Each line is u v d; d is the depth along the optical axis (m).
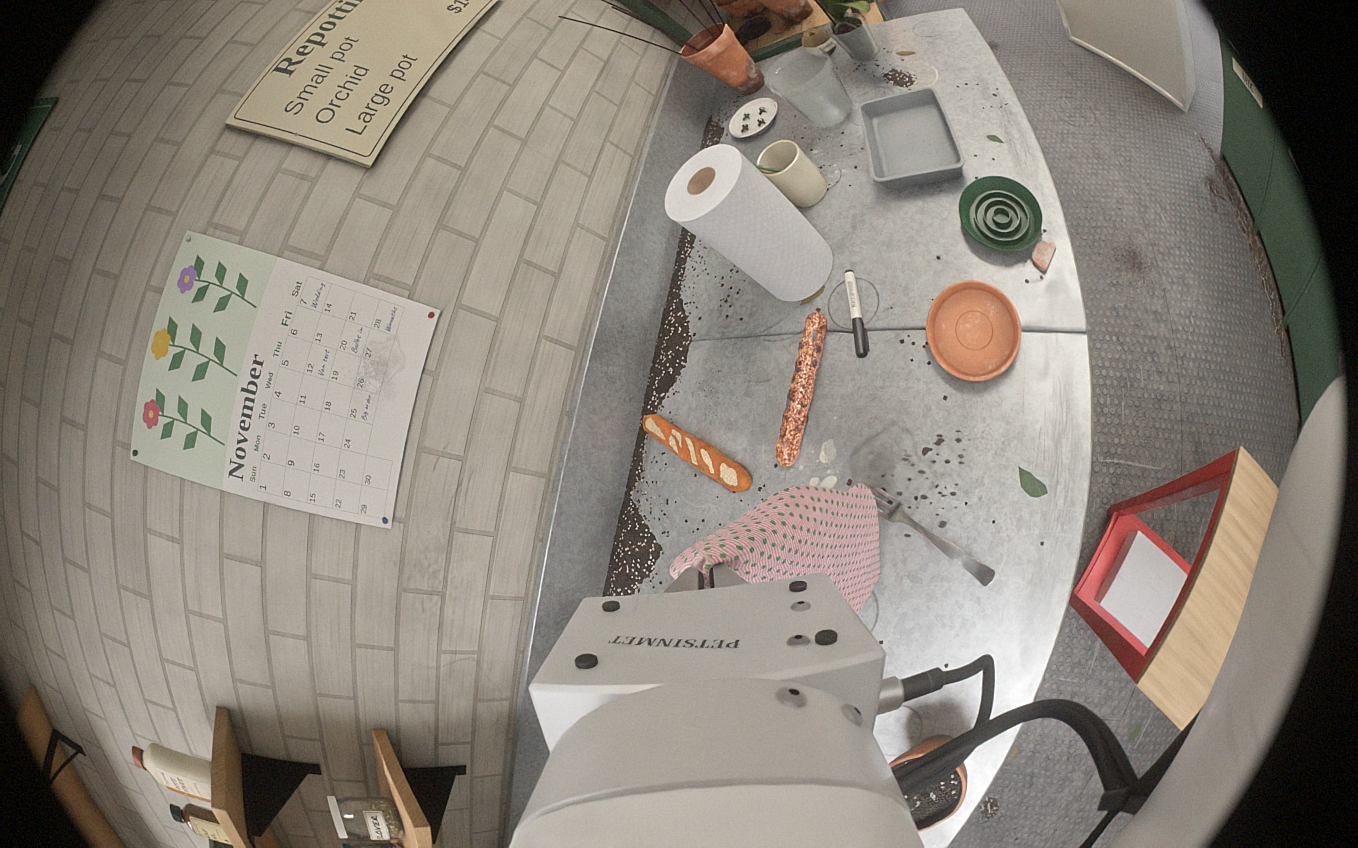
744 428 0.653
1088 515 0.738
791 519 0.274
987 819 0.592
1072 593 0.645
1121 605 0.466
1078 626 0.667
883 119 0.538
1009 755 0.666
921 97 0.460
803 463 0.569
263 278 0.388
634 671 0.097
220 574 0.356
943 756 0.066
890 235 0.523
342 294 0.477
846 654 0.087
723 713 0.060
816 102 0.658
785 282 0.581
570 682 0.094
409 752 0.538
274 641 0.406
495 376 0.653
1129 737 0.335
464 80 0.531
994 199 0.386
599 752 0.057
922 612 0.401
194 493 0.334
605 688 0.091
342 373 0.490
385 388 0.536
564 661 0.105
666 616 0.128
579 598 0.754
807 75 0.685
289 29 0.269
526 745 0.679
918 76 0.484
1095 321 0.775
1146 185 0.502
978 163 0.412
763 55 0.818
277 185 0.372
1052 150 0.837
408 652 0.561
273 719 0.374
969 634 0.349
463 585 0.630
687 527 0.689
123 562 0.218
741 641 0.105
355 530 0.514
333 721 0.452
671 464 0.745
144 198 0.195
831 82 0.635
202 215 0.292
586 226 0.736
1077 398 0.305
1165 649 0.134
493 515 0.664
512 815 0.646
